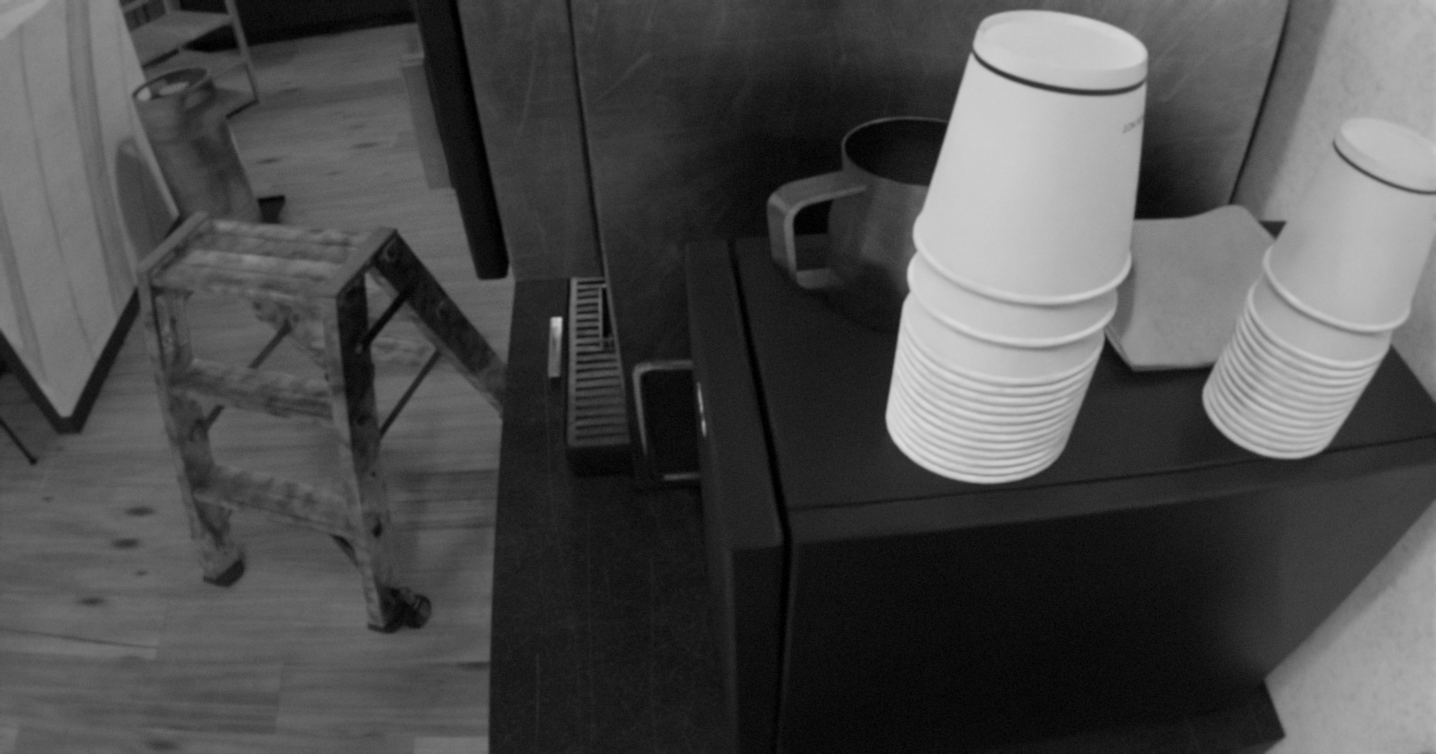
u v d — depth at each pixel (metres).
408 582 1.918
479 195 0.675
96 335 2.342
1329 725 0.659
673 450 0.910
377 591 1.723
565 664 0.819
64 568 1.916
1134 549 0.489
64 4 2.086
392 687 1.728
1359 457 0.470
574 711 0.783
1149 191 0.714
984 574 0.490
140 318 2.608
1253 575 0.536
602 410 0.967
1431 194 0.346
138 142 2.590
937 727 0.669
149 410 2.312
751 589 0.479
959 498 0.463
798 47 0.604
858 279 0.536
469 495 2.095
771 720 0.626
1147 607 0.549
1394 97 0.545
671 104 0.631
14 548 1.952
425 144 0.651
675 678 0.807
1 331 1.949
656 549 0.914
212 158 2.512
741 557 0.454
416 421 2.269
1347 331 0.404
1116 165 0.340
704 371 0.536
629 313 0.774
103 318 2.385
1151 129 0.668
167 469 2.155
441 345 1.841
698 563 0.901
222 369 1.664
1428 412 0.493
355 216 2.957
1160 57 0.619
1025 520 0.454
